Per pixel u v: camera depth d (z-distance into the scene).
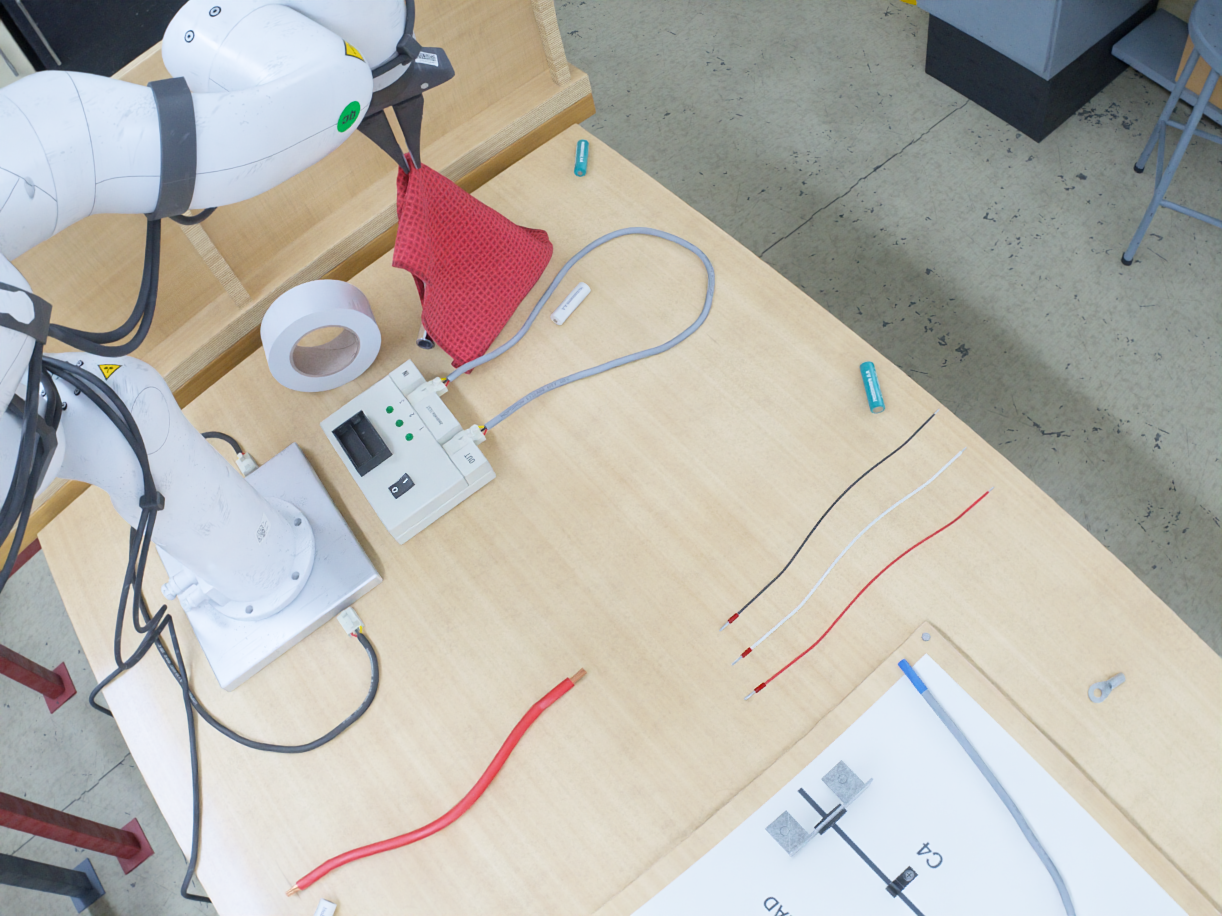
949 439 0.835
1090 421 1.781
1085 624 0.730
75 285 0.872
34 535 0.991
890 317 1.976
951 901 0.634
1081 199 2.054
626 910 0.675
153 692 0.838
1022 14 1.839
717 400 0.894
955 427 0.840
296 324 0.880
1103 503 1.693
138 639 0.869
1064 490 1.722
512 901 0.702
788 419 0.872
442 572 0.854
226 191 0.469
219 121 0.434
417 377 0.919
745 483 0.848
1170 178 1.707
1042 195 2.076
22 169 0.372
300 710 0.809
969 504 0.802
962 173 2.143
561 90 1.105
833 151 2.235
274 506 0.885
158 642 0.857
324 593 0.843
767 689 0.755
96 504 0.959
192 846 0.751
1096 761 0.673
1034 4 1.788
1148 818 0.640
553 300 0.984
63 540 0.944
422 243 0.815
